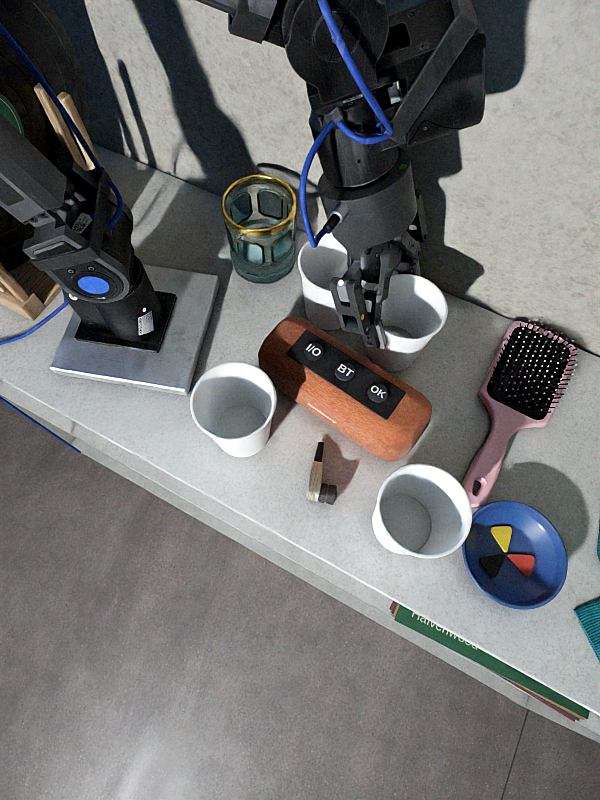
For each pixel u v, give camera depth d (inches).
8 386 36.52
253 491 19.38
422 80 11.44
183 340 21.39
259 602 46.74
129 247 17.45
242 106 20.04
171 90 21.21
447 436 20.33
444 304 18.66
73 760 41.71
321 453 19.66
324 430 20.41
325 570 31.43
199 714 43.09
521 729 42.71
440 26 11.20
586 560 18.38
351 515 19.02
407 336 21.85
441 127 12.68
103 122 25.40
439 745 42.24
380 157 13.35
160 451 20.02
